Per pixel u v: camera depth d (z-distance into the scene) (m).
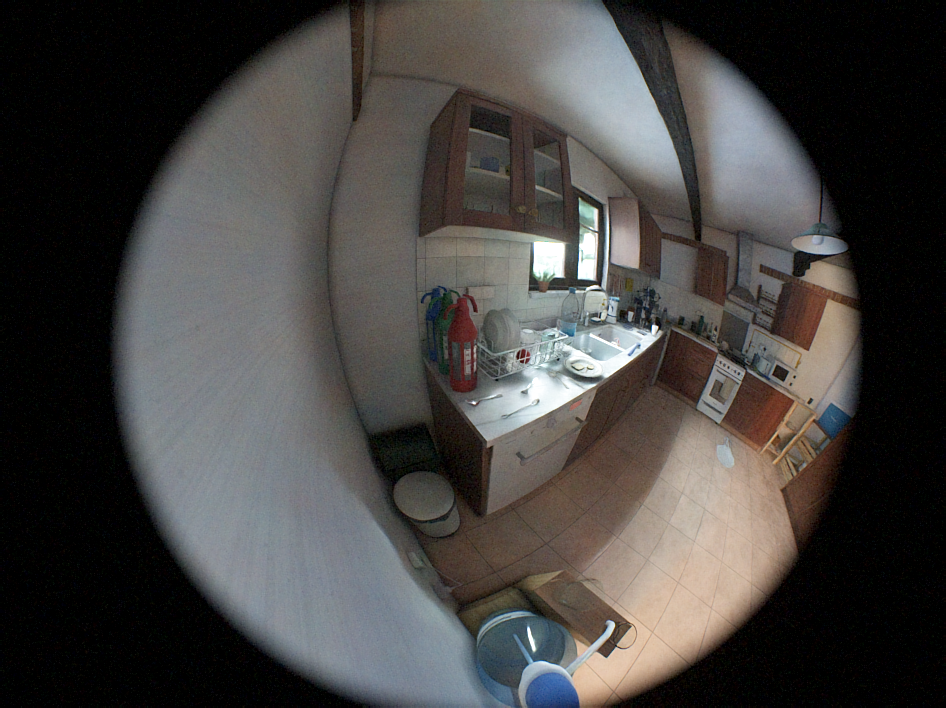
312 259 0.404
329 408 0.454
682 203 1.043
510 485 0.846
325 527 0.137
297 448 0.190
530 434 0.709
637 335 1.402
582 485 1.147
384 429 1.046
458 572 0.577
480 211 0.575
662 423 1.556
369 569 0.149
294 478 0.139
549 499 1.082
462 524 0.918
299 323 0.324
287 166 0.097
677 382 1.870
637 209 1.102
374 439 0.880
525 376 0.846
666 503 0.714
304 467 0.185
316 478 0.207
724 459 0.698
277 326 0.208
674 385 1.918
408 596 0.161
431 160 0.555
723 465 0.650
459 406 0.668
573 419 0.885
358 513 0.301
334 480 0.281
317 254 0.450
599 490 1.069
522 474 0.853
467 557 0.687
